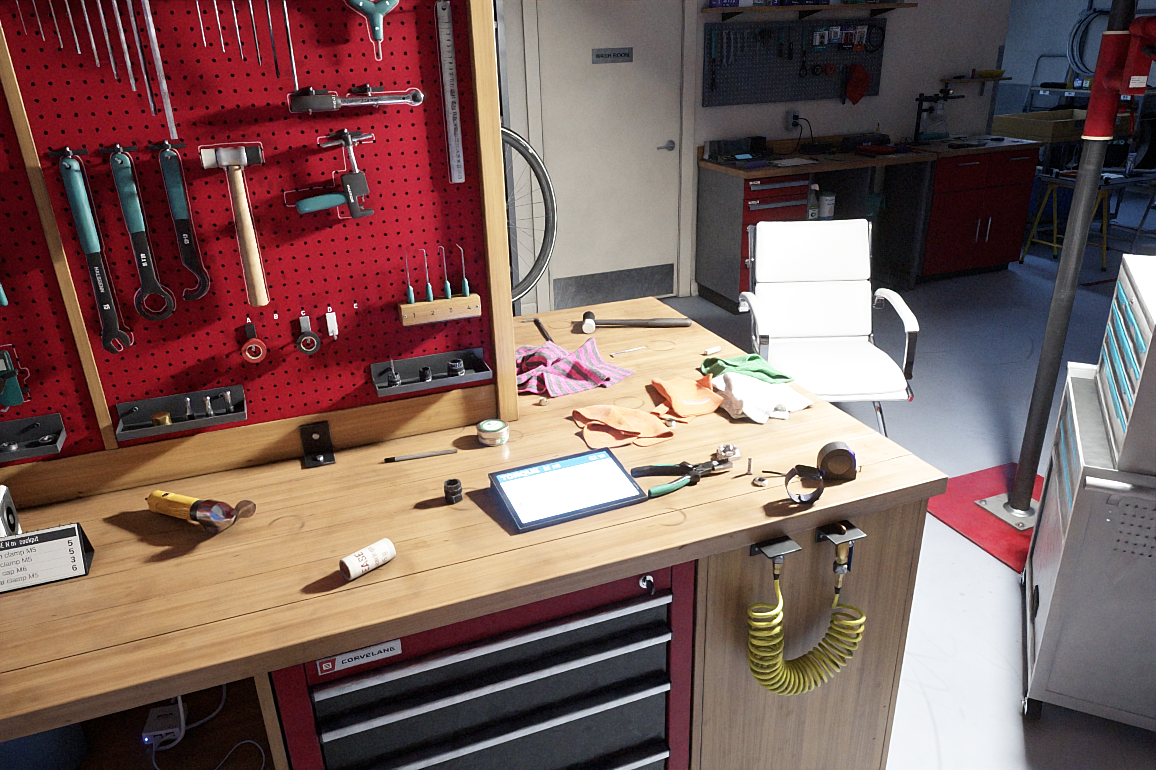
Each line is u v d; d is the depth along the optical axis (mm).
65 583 1344
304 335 1617
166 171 1439
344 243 1609
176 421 1588
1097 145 2484
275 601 1285
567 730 1496
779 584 1546
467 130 1617
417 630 1263
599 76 4867
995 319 4993
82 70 1359
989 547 2819
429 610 1258
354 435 1754
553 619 1382
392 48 1516
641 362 2164
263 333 1614
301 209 1527
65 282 1456
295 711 1262
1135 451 1790
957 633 2446
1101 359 2274
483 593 1288
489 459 1694
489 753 1448
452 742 1403
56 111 1366
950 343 4644
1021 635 2430
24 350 1474
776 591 1485
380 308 1681
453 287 1758
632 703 1532
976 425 3696
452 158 1615
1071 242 2609
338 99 1484
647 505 1512
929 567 2745
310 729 1284
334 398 1713
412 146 1590
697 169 5311
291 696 1250
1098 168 2509
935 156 5217
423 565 1361
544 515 1468
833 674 1573
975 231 5651
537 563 1357
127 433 1522
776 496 1528
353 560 1319
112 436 1577
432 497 1561
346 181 1537
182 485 1631
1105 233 5736
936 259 5615
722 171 5020
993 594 2607
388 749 1363
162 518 1520
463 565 1357
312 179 1546
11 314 1447
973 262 5747
